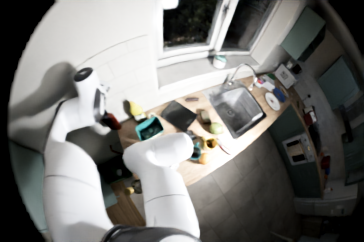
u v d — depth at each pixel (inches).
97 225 2.00
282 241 37.41
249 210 53.20
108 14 5.26
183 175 25.54
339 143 23.72
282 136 63.54
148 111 30.34
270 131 75.69
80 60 7.82
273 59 37.99
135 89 20.83
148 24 10.21
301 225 42.56
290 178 63.89
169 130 29.25
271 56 34.43
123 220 40.38
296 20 12.31
